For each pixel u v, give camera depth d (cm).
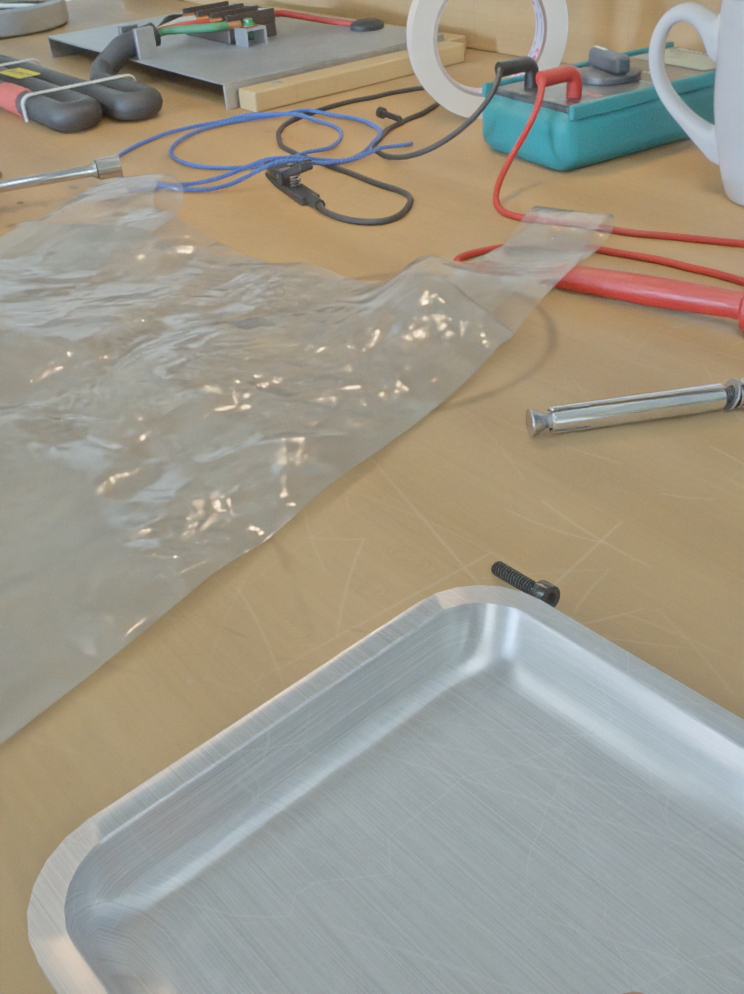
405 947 19.5
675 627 27.0
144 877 20.7
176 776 21.2
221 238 54.9
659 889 20.2
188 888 20.9
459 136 68.6
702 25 50.9
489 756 23.3
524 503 32.3
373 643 24.1
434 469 34.3
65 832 22.8
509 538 30.8
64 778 24.1
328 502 33.1
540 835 21.4
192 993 19.1
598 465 33.8
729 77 49.8
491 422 36.6
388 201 58.2
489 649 25.4
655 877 20.4
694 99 62.2
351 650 24.0
